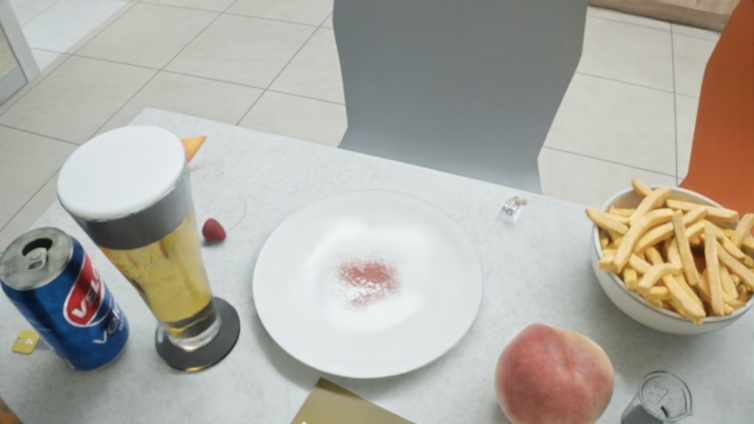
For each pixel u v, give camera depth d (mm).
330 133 1790
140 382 447
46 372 452
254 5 2387
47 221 569
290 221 536
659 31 2193
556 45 846
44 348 465
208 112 1883
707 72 828
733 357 446
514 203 570
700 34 2182
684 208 478
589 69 2007
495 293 498
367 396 437
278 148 635
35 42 2274
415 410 428
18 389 441
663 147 1716
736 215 462
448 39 894
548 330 388
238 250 538
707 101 853
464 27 874
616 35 2169
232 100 1924
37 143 1808
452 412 426
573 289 498
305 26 2248
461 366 452
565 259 521
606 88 1927
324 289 498
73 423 422
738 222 464
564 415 362
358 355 449
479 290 478
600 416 381
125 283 514
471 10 854
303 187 592
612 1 2287
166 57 2130
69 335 406
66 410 429
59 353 424
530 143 936
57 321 391
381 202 555
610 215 473
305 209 545
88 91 1999
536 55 866
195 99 1936
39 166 1729
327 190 588
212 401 435
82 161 336
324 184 594
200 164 621
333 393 435
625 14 2285
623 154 1697
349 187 590
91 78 2057
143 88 1995
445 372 449
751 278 414
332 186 592
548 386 363
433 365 453
